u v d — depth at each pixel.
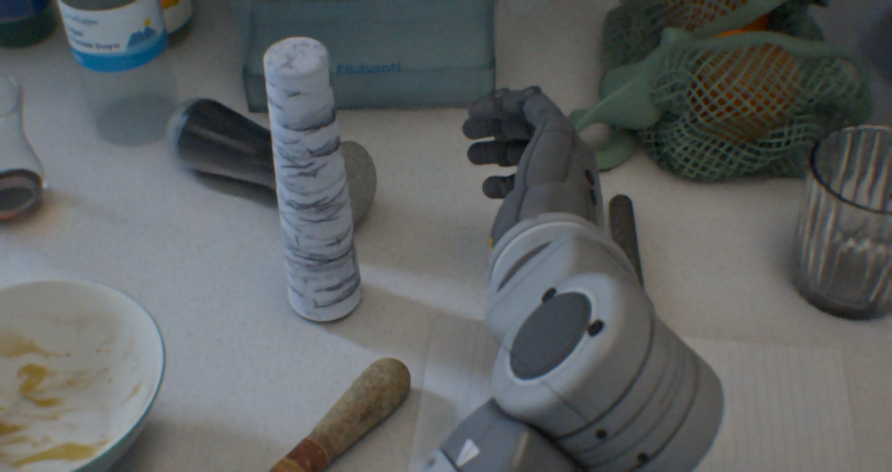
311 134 0.617
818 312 0.711
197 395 0.675
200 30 0.941
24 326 0.659
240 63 0.907
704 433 0.436
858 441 0.642
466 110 0.860
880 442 0.642
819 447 0.639
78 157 0.830
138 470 0.638
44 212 0.789
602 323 0.421
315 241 0.665
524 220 0.530
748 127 0.778
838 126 0.794
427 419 0.658
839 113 0.781
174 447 0.649
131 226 0.778
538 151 0.570
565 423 0.423
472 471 0.433
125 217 0.784
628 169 0.809
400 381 0.652
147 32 0.786
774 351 0.688
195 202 0.793
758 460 0.634
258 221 0.779
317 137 0.620
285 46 0.607
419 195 0.794
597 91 0.873
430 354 0.692
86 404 0.652
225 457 0.643
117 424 0.637
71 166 0.823
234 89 0.884
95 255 0.759
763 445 0.641
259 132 0.774
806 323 0.704
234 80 0.892
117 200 0.796
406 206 0.786
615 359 0.416
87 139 0.844
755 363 0.682
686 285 0.729
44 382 0.661
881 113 1.125
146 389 0.628
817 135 0.762
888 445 0.640
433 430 0.652
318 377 0.682
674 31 0.790
